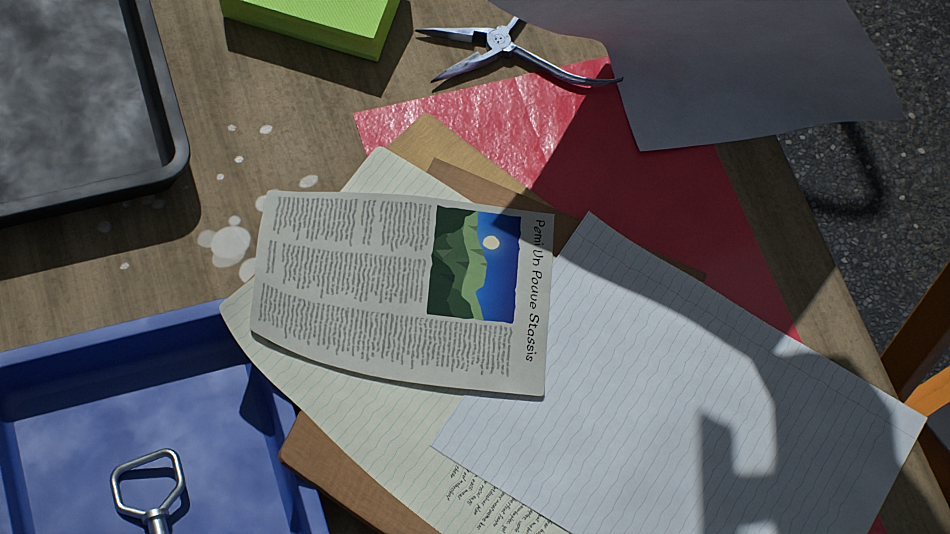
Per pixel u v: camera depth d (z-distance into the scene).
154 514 1.030
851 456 1.101
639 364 1.108
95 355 1.073
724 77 1.223
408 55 1.235
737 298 1.155
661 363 1.110
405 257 1.136
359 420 1.067
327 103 1.210
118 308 1.119
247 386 1.095
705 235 1.178
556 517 1.055
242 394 1.092
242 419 1.083
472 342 1.110
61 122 1.181
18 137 1.173
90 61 1.208
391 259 1.135
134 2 1.197
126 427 1.075
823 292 1.163
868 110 1.196
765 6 1.104
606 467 1.070
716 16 1.131
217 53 1.224
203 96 1.205
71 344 1.061
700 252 1.170
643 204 1.186
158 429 1.076
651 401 1.094
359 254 1.136
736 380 1.117
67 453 1.064
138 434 1.073
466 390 1.094
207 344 1.103
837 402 1.119
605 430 1.082
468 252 1.142
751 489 1.084
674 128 1.218
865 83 1.173
